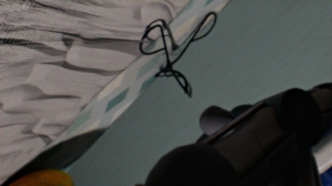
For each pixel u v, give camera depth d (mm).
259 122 69
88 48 152
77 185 470
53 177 218
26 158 205
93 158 458
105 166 447
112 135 445
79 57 153
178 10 182
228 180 54
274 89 344
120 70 194
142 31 173
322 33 325
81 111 201
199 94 386
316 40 327
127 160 430
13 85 136
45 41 127
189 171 52
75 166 474
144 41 184
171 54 234
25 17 110
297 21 337
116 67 187
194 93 389
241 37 365
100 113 234
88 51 154
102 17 140
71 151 258
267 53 350
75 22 130
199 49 389
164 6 168
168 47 220
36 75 141
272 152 63
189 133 389
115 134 442
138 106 427
